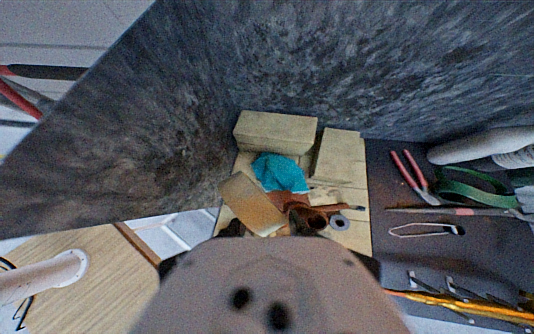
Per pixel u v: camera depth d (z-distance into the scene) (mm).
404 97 305
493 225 380
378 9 176
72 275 395
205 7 194
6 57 356
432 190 420
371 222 394
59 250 437
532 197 1170
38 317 377
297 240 86
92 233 452
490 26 180
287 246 80
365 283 58
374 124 412
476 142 348
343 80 281
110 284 399
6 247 1174
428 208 382
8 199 81
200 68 227
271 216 137
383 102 325
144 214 172
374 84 282
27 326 371
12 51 335
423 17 179
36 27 272
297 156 479
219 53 256
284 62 259
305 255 73
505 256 354
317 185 439
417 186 412
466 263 351
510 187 415
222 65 280
